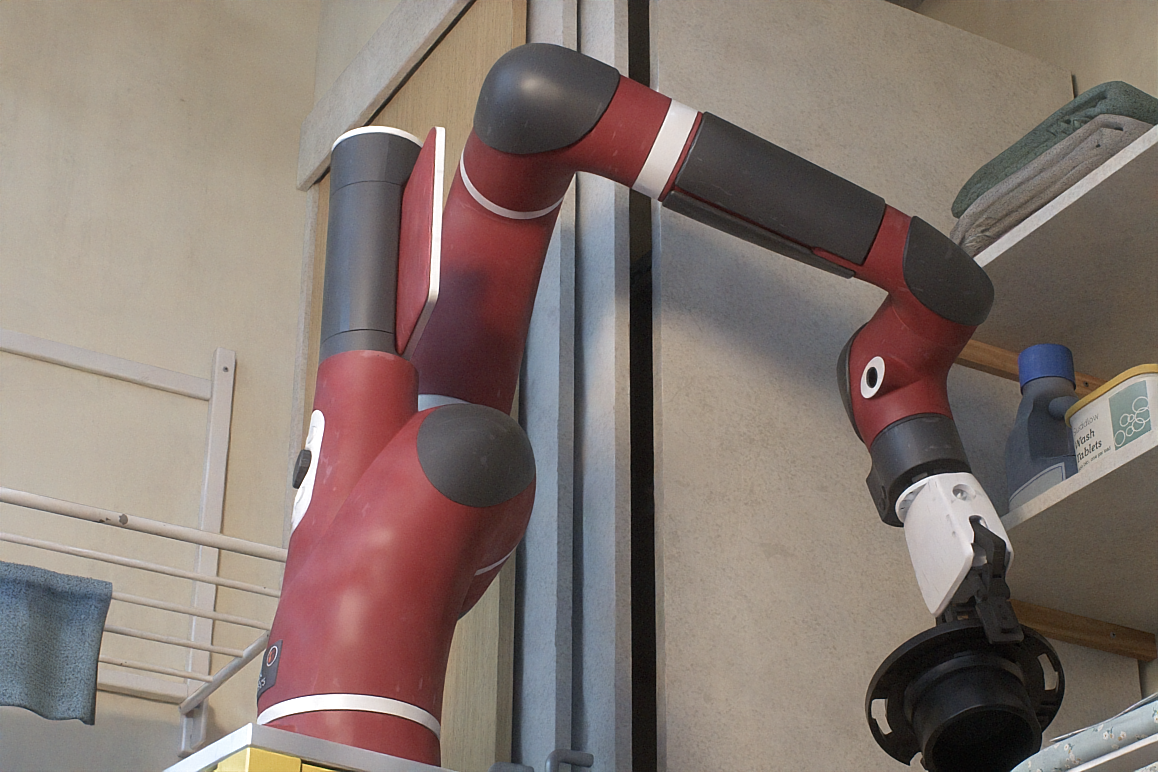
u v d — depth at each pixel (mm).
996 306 2506
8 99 2899
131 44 3026
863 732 2284
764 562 2309
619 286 2365
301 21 3183
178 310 2896
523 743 2229
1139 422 2215
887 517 2186
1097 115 2430
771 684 2251
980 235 2513
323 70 3129
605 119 2073
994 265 2432
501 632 2267
